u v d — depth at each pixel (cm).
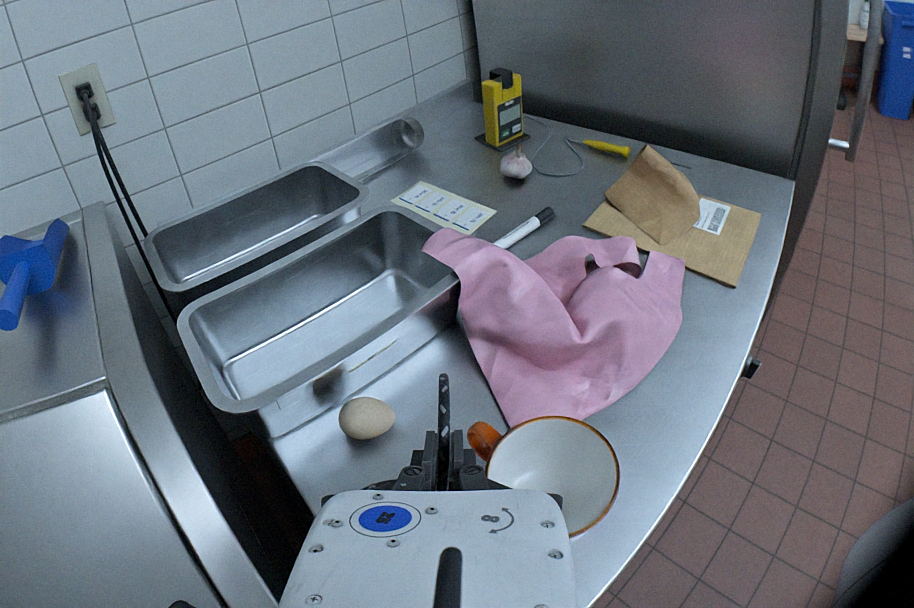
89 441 28.3
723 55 47.3
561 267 42.6
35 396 30.8
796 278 71.8
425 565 7.9
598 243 43.6
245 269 53.3
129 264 66.4
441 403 19.8
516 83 75.0
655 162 45.6
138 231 79.3
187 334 41.4
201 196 83.6
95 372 33.3
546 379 31.5
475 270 39.4
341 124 94.9
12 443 26.9
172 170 80.5
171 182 80.7
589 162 62.6
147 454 28.7
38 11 66.8
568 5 74.5
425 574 7.5
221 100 82.5
